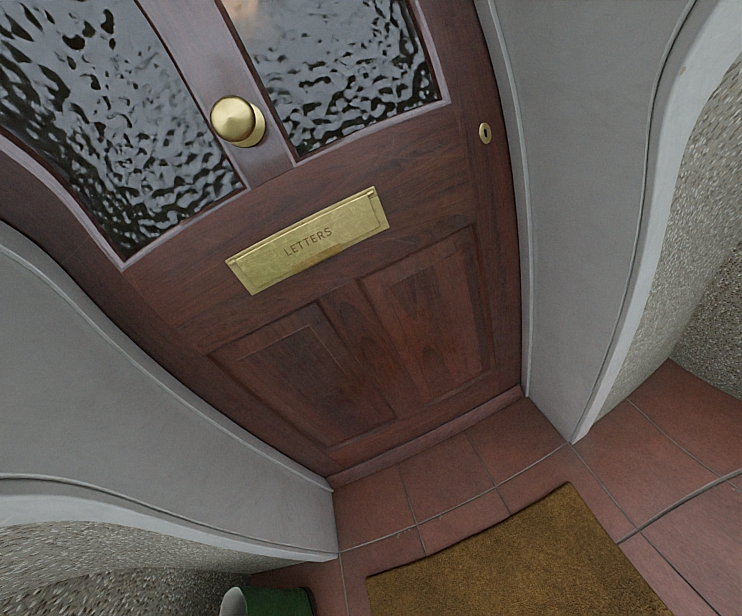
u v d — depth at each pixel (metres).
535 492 0.626
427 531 0.656
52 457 0.224
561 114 0.294
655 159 0.204
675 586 0.381
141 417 0.368
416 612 0.477
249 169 0.344
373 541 0.680
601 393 0.498
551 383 0.676
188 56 0.244
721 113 0.210
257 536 0.455
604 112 0.231
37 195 0.257
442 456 0.835
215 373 0.504
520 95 0.342
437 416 0.826
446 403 0.797
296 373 0.565
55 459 0.225
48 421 0.233
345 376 0.611
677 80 0.160
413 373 0.687
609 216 0.304
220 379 0.515
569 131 0.298
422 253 0.507
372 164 0.387
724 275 0.465
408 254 0.490
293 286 0.456
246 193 0.359
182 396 0.475
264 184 0.360
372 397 0.690
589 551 0.444
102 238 0.323
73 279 0.326
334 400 0.646
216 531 0.381
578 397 0.561
